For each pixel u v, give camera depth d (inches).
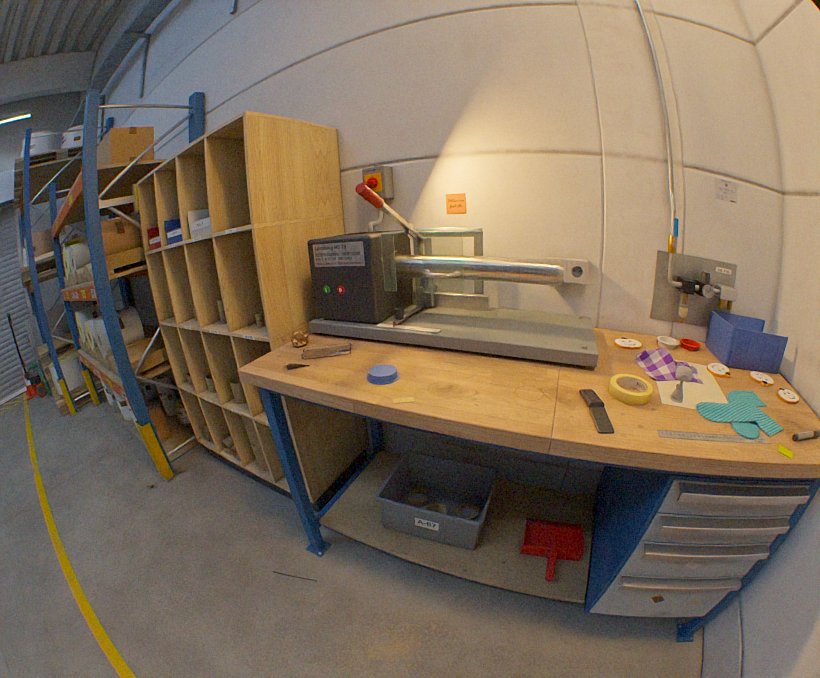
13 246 94.60
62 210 56.03
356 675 29.79
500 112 36.96
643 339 36.98
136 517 52.87
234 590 41.48
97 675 17.55
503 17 29.76
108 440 78.42
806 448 11.98
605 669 24.18
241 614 37.43
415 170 45.78
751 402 19.98
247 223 47.47
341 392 30.46
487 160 40.66
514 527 45.24
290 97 49.30
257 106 52.98
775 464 12.85
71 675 14.21
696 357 30.52
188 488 63.62
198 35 51.33
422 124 42.36
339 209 52.73
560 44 28.55
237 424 61.84
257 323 48.93
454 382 30.85
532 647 31.03
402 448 67.51
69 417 89.54
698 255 31.23
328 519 49.71
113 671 19.97
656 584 22.08
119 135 46.43
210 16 47.52
